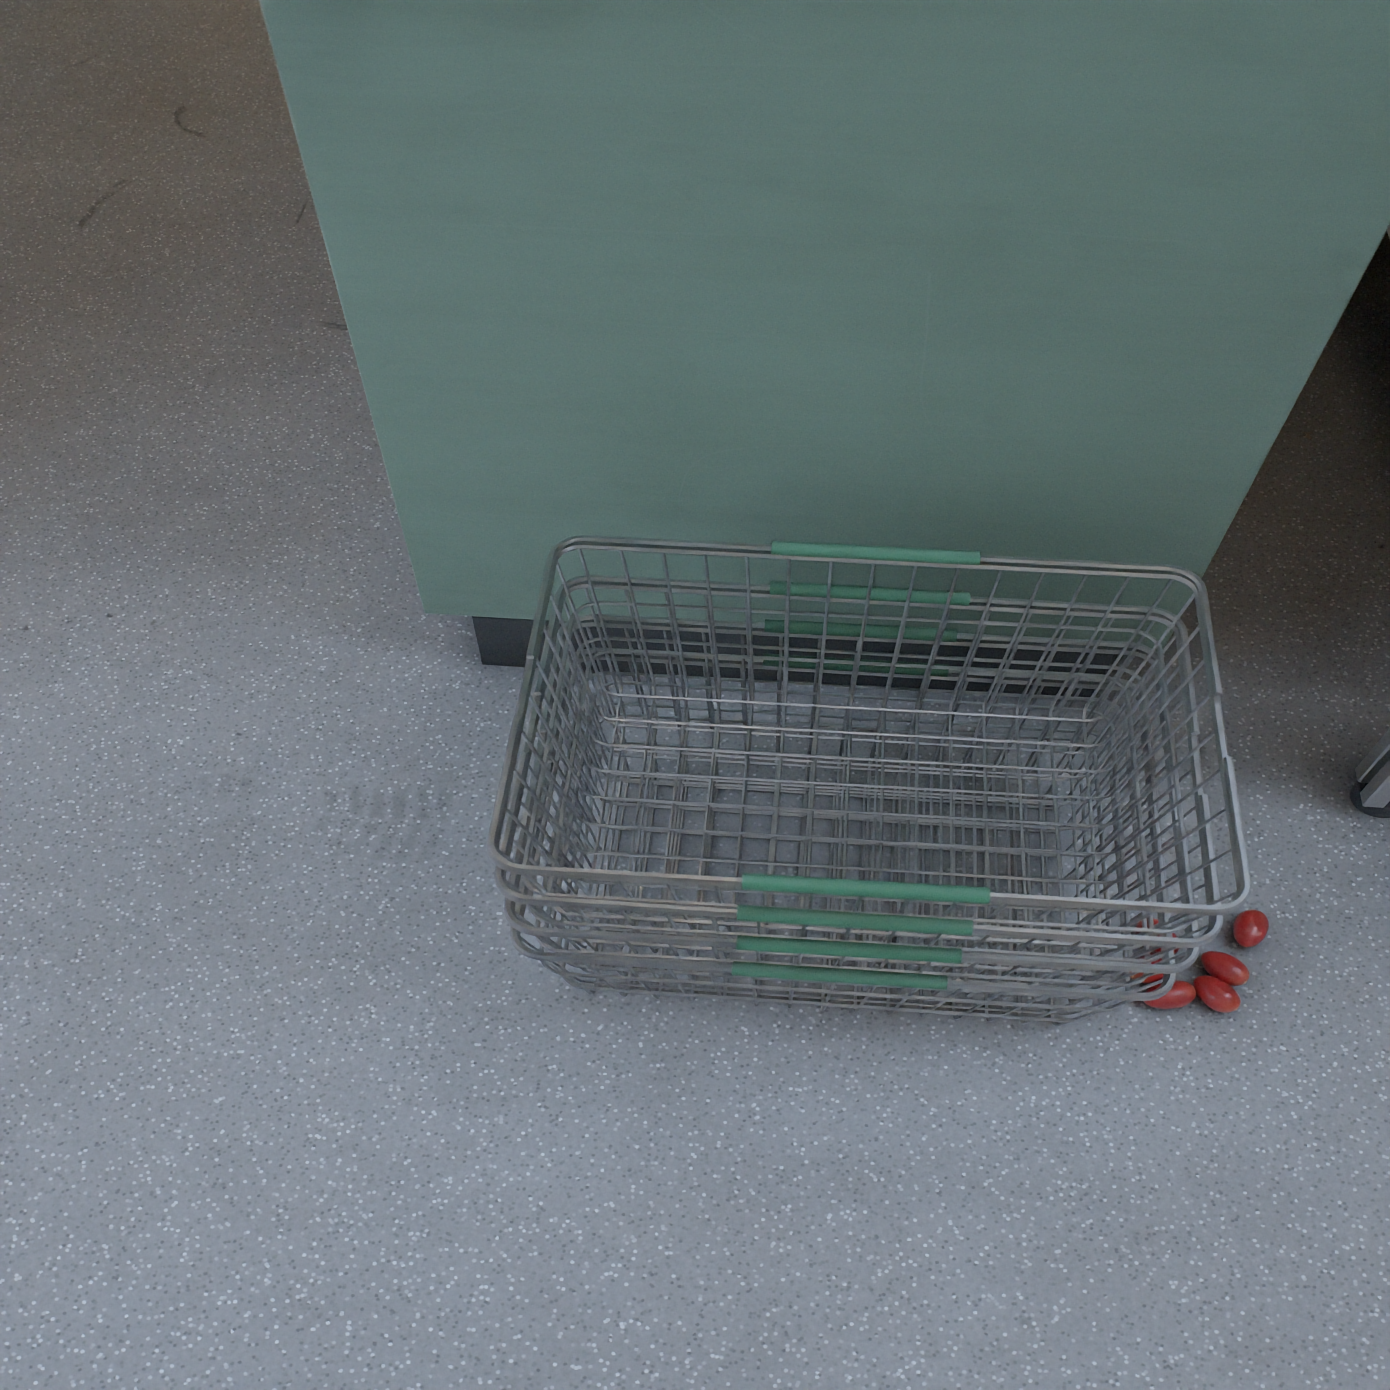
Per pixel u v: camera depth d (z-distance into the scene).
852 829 1.351
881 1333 1.087
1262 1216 1.140
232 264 1.850
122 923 1.289
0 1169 1.158
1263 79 0.842
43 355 1.743
